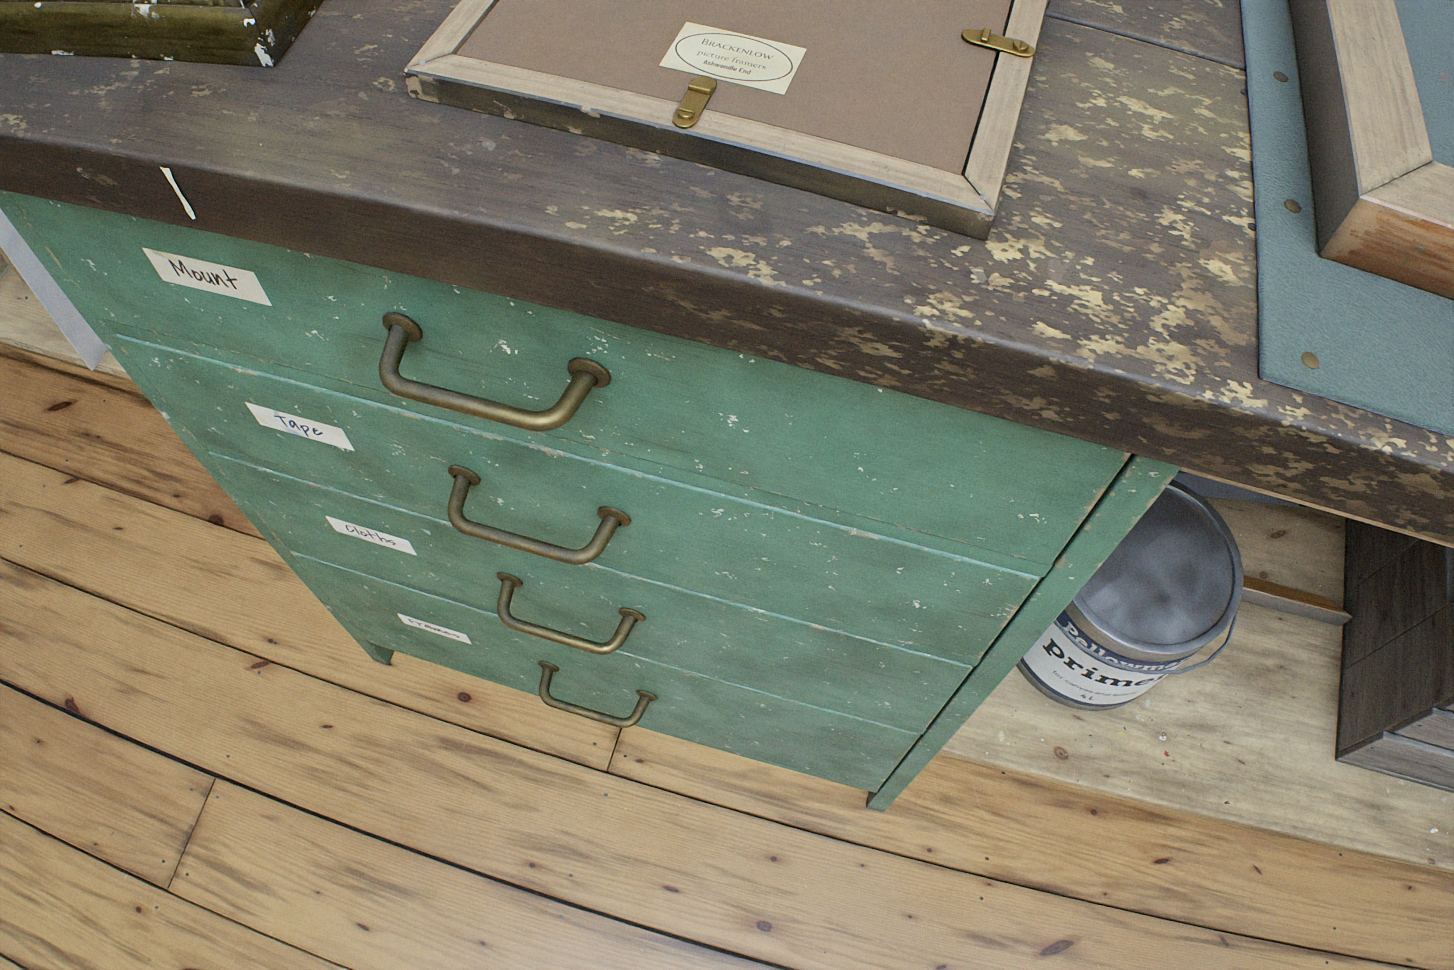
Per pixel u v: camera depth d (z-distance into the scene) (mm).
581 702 1050
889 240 346
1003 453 438
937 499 488
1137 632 885
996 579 544
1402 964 1035
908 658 680
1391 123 336
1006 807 1128
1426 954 1035
